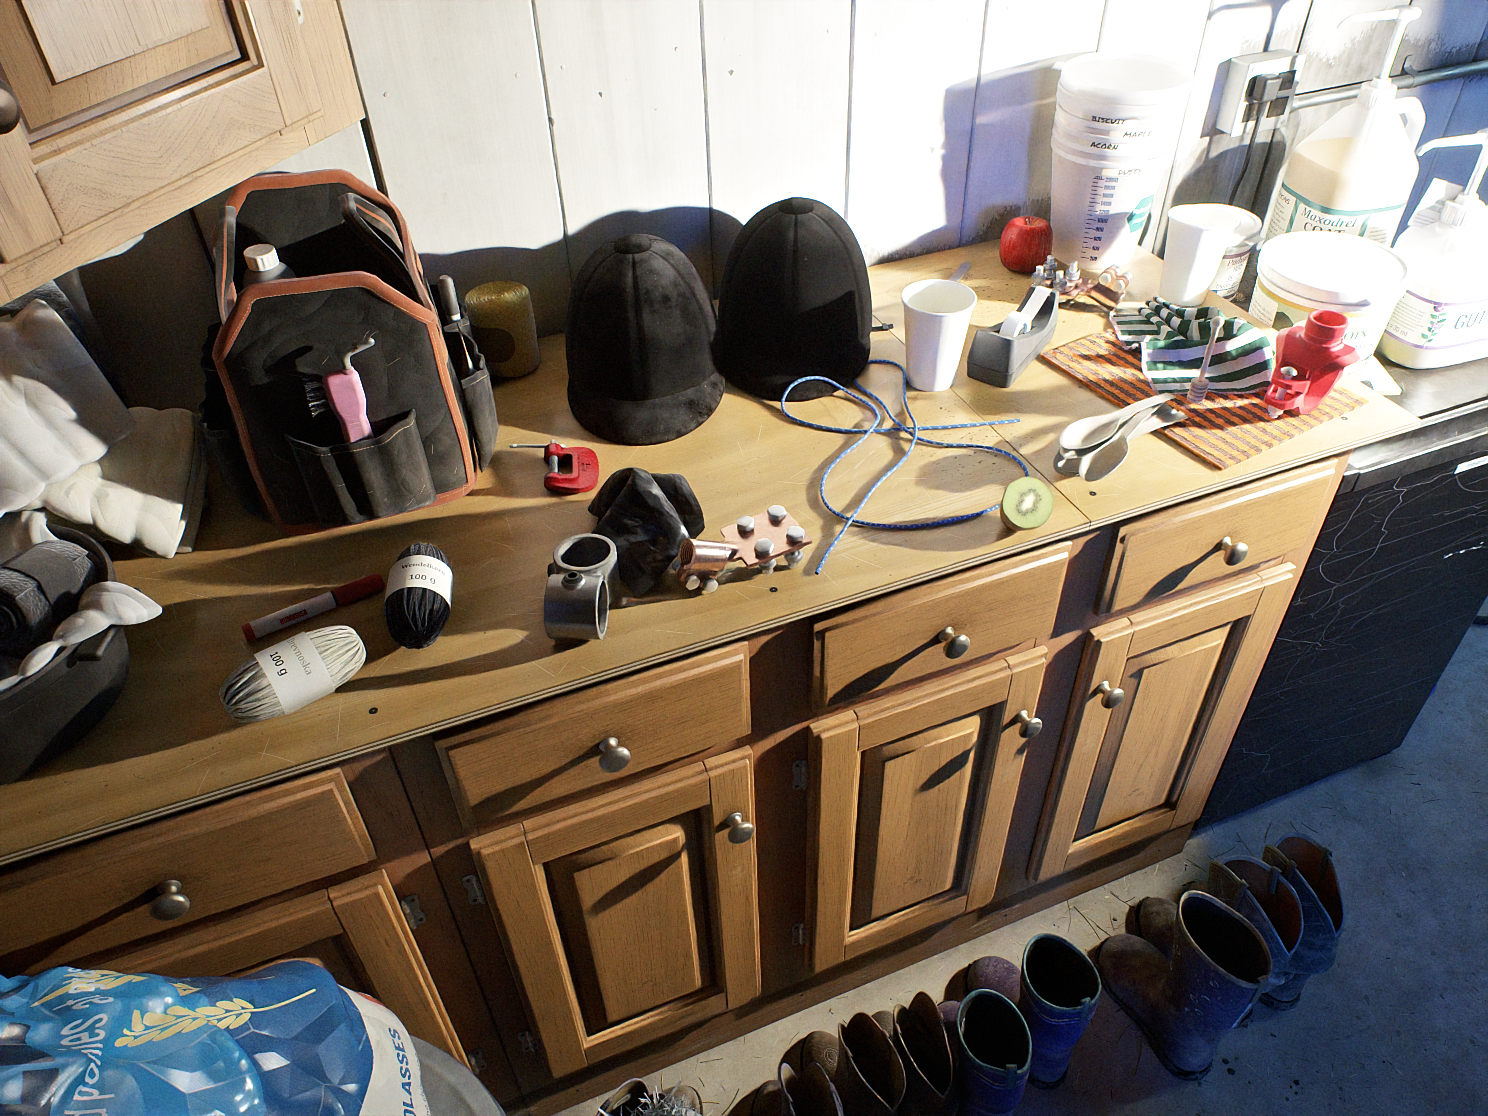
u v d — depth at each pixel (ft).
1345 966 5.539
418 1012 4.001
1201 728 5.088
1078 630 4.263
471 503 3.890
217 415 3.830
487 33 3.978
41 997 2.495
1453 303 4.703
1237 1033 5.292
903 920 5.075
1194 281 4.743
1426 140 6.200
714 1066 5.238
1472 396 4.768
